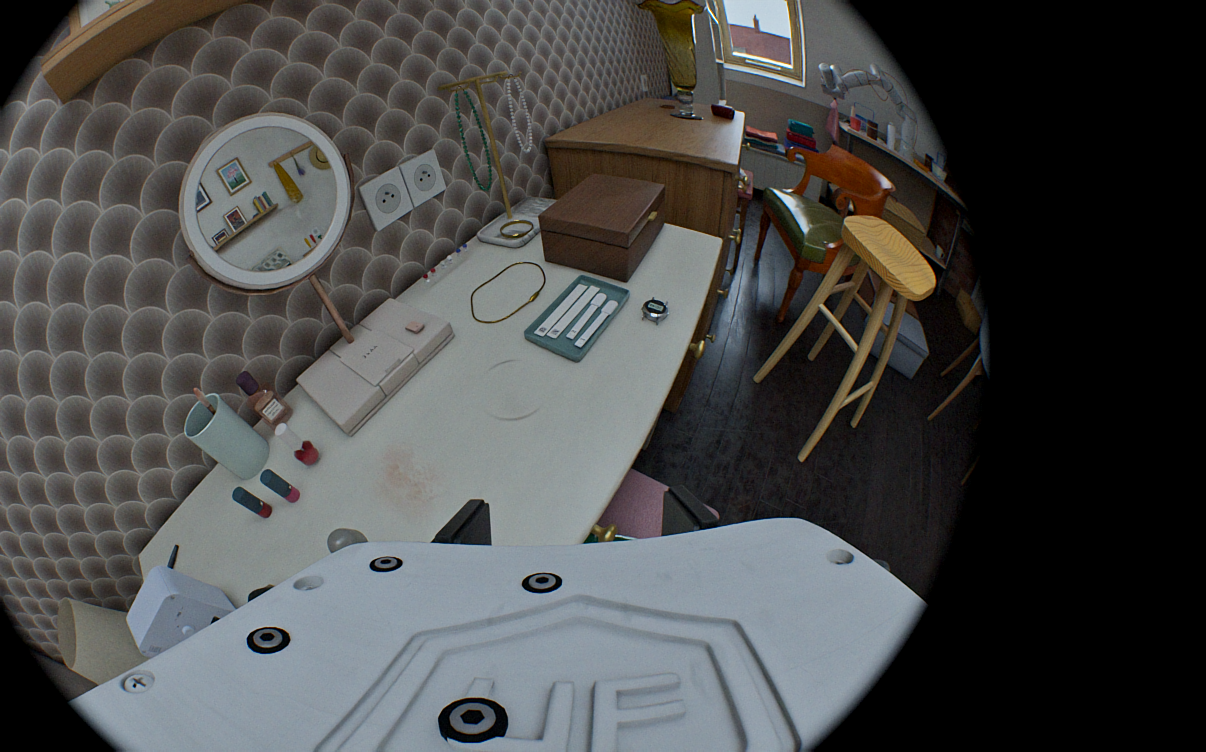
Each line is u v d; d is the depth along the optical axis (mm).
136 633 151
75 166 168
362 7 333
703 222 618
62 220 181
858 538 483
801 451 777
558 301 483
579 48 725
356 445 407
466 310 531
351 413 406
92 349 265
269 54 291
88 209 208
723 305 1349
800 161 1467
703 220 615
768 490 779
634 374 374
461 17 453
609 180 559
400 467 372
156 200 280
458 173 624
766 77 1373
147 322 323
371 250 555
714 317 1319
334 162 375
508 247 631
